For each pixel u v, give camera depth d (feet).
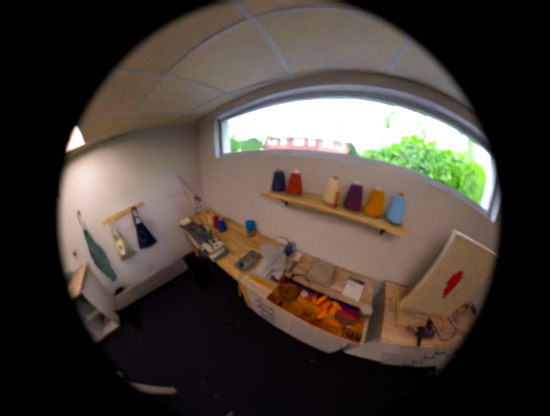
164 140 3.810
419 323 1.156
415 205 1.709
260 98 2.686
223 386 1.480
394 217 1.717
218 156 4.888
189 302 4.122
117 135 1.744
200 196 6.528
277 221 4.139
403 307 1.717
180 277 5.192
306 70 1.597
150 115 2.068
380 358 1.747
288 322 2.741
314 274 3.049
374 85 1.222
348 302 2.364
